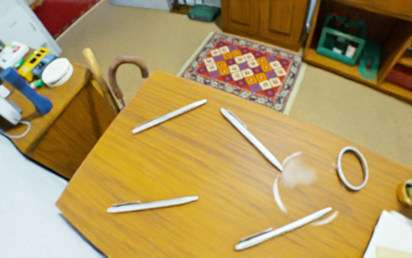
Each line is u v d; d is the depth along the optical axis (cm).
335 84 141.4
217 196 30.2
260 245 26.1
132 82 173.3
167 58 180.4
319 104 135.8
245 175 31.0
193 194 30.9
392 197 25.2
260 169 31.1
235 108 36.9
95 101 71.4
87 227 30.7
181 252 27.3
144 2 224.5
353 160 29.0
